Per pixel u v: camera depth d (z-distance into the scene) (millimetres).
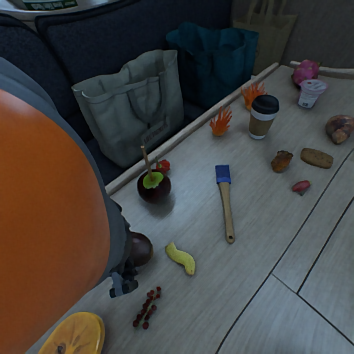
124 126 724
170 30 1004
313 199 433
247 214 425
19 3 764
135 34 893
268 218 416
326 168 477
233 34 882
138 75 867
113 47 856
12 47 678
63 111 852
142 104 722
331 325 315
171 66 759
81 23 753
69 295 79
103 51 836
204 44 997
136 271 317
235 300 335
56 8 790
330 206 420
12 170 59
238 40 878
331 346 306
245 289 344
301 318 317
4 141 62
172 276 366
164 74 730
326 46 1058
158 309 335
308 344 304
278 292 336
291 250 375
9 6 764
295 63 748
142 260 350
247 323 315
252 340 304
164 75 733
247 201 442
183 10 1001
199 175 493
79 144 105
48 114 95
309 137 541
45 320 70
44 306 66
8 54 678
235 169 495
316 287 338
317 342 306
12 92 87
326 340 307
